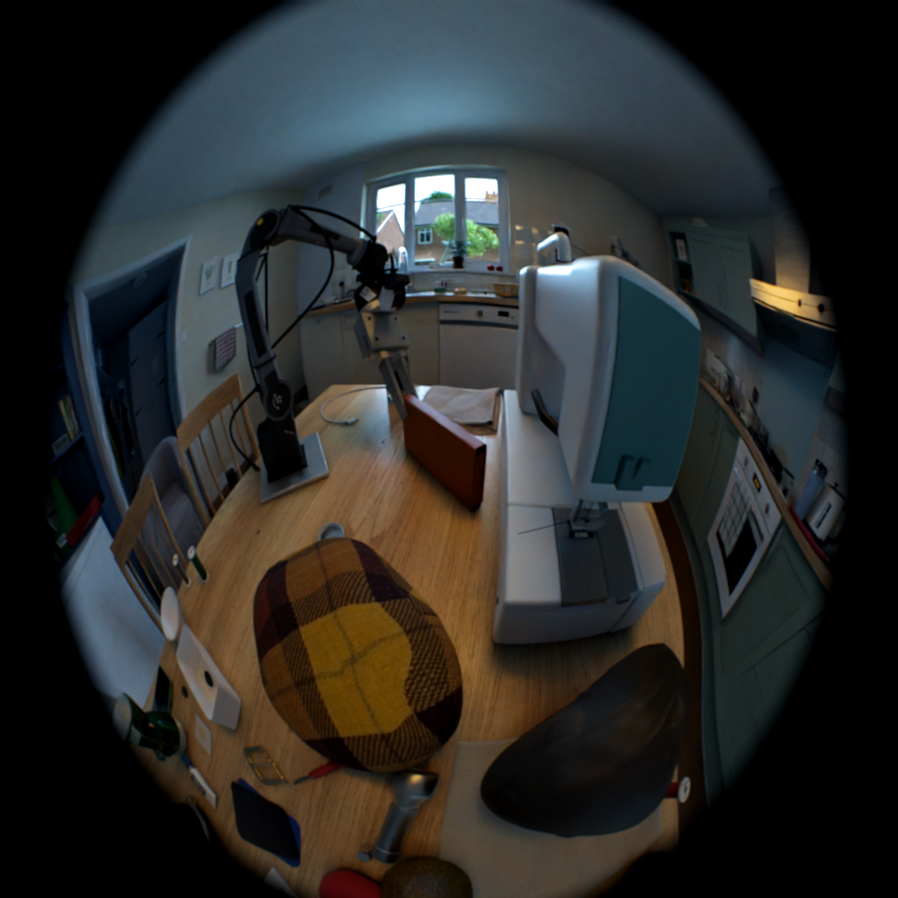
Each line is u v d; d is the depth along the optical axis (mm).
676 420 113
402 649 145
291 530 335
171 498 656
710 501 708
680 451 120
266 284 330
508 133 985
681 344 91
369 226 1989
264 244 234
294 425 428
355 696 105
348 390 752
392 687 119
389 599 183
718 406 636
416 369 1892
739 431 363
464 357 1768
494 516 373
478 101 529
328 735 76
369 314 445
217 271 922
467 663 210
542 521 243
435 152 1413
